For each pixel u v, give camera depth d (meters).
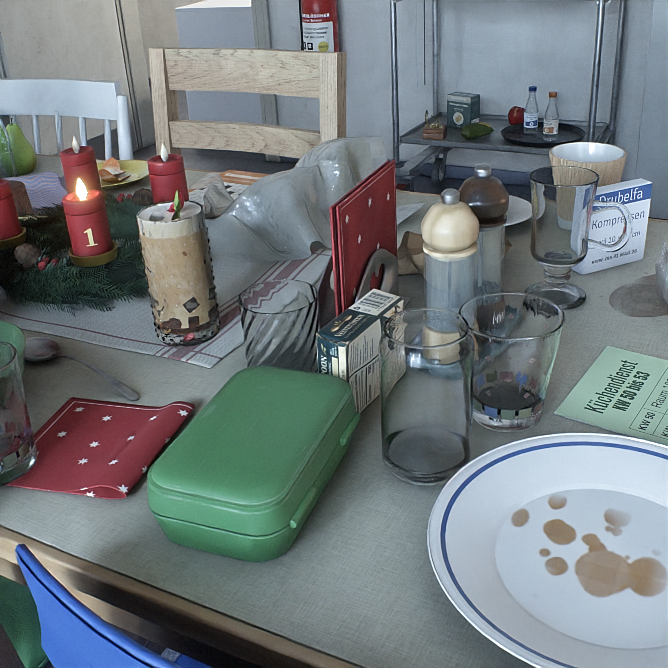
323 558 0.606
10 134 1.531
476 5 3.386
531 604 0.548
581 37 3.250
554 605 0.546
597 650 0.505
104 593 0.606
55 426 0.780
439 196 1.315
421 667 0.514
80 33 3.975
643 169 2.924
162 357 0.892
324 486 0.669
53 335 0.954
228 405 0.680
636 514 0.620
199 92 4.369
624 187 0.990
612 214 0.996
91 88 1.662
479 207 0.831
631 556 0.581
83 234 0.953
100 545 0.631
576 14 3.220
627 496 0.639
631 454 0.662
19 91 1.750
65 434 0.767
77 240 0.958
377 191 0.882
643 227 1.027
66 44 3.899
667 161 2.872
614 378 0.799
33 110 1.762
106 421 0.783
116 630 0.477
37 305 1.027
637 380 0.793
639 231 1.027
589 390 0.783
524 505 0.637
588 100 3.349
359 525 0.636
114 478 0.681
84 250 0.962
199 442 0.635
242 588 0.583
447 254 0.777
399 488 0.673
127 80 4.397
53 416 0.796
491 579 0.564
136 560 0.614
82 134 1.727
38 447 0.750
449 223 0.765
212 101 4.366
